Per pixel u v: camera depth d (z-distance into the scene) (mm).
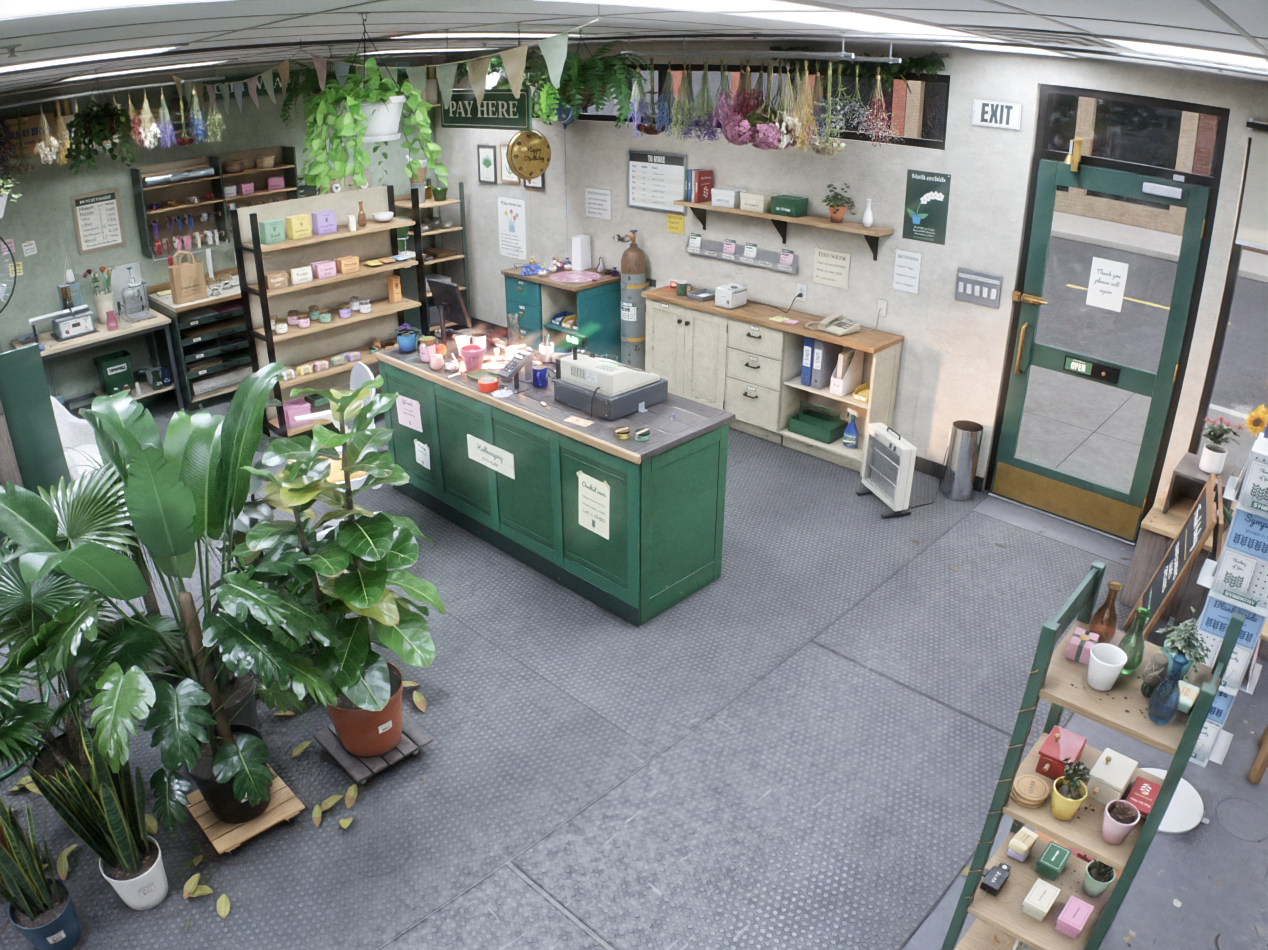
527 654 4095
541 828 3132
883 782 3321
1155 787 1717
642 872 2944
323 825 3099
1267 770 3207
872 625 4292
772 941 2673
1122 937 2572
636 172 6855
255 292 5695
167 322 6568
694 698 3814
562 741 3562
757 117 4434
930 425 5759
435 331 5497
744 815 3185
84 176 6253
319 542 3059
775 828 3123
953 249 5255
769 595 4553
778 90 4906
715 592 4581
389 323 6852
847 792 3279
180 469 3170
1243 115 3816
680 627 4299
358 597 2894
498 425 4609
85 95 5544
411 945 2639
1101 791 1719
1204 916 2598
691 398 6698
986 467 5571
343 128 2722
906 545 5013
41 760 2906
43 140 5700
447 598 4514
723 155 6238
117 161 6413
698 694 3838
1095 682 1585
